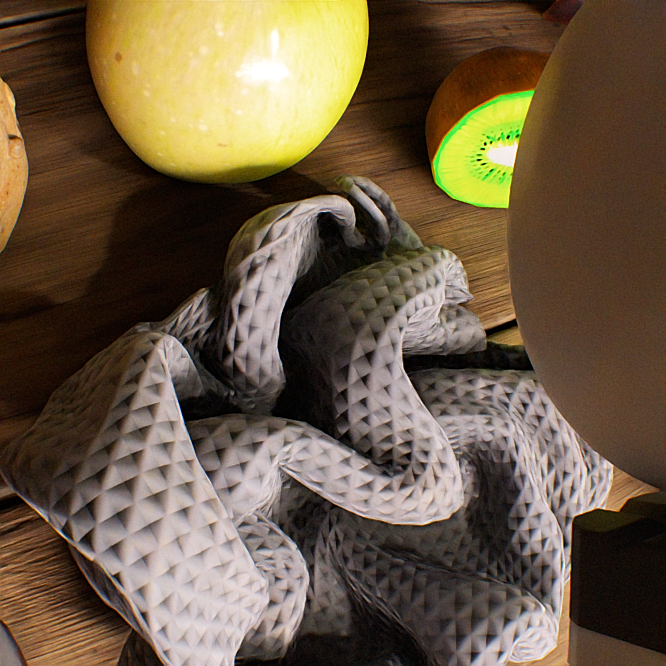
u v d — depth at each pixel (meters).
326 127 0.195
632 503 0.075
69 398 0.157
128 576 0.126
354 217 0.203
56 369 0.193
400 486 0.172
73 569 0.180
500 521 0.206
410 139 0.255
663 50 0.055
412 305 0.183
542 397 0.204
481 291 0.246
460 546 0.210
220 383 0.189
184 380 0.171
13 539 0.177
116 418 0.139
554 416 0.203
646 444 0.060
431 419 0.174
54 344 0.195
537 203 0.064
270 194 0.231
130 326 0.204
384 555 0.192
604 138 0.057
